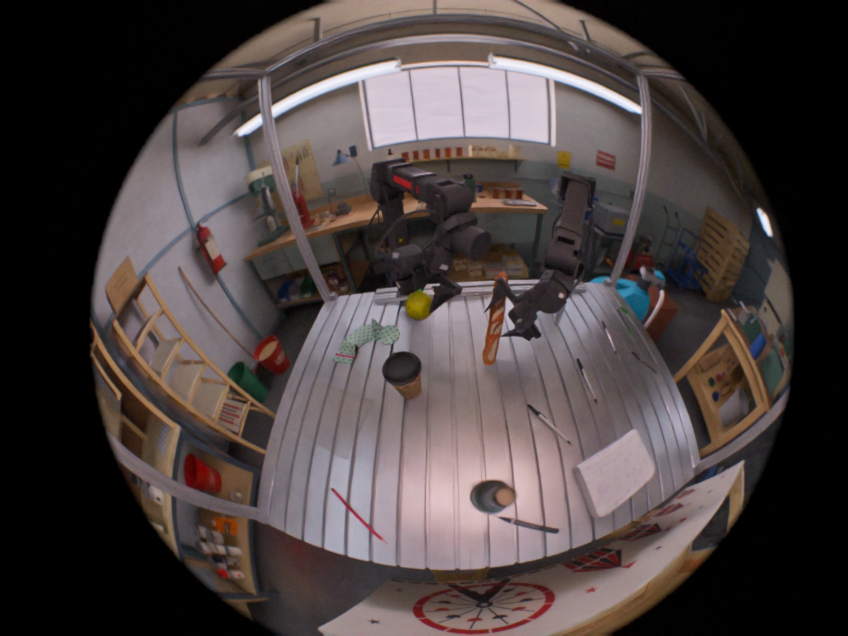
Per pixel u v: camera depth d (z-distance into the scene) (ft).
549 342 1.955
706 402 2.373
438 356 1.955
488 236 1.240
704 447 1.973
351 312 2.491
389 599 0.727
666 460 0.907
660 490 0.764
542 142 4.894
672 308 3.847
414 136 4.959
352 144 4.684
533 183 5.845
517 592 0.757
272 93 2.234
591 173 5.212
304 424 1.528
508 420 1.487
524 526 0.907
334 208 6.184
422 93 3.792
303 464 1.278
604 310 2.186
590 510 0.865
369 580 1.829
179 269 2.405
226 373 4.182
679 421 1.084
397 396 1.704
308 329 6.494
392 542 0.909
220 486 2.029
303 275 6.939
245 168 3.898
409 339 2.122
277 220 5.400
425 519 1.044
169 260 2.011
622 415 1.326
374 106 3.984
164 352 1.591
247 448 3.574
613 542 1.040
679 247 6.627
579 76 1.777
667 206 5.225
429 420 1.584
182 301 2.655
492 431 1.443
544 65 1.814
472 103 4.090
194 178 1.942
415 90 3.688
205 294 3.495
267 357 4.584
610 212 4.778
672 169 3.739
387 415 1.590
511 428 1.441
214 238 3.539
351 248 7.484
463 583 1.122
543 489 1.090
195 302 3.132
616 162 4.608
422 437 1.455
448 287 1.441
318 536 0.871
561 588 0.601
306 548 2.123
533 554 0.762
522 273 6.353
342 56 1.386
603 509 0.795
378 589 0.892
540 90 3.379
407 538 0.935
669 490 0.703
